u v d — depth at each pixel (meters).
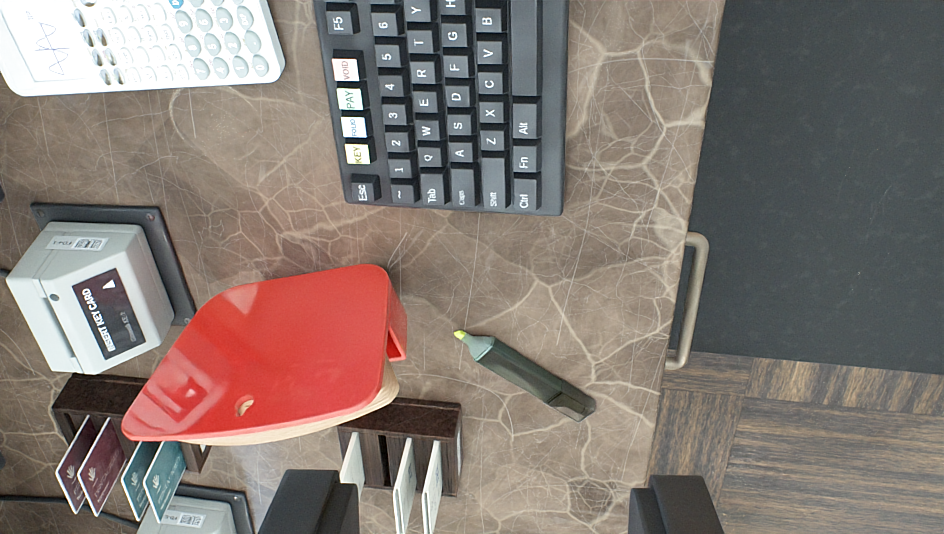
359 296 0.653
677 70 0.554
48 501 0.926
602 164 0.602
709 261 1.791
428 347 0.729
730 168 1.655
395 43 0.542
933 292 1.771
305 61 0.582
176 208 0.671
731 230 1.739
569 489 0.818
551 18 0.526
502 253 0.659
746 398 2.020
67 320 0.658
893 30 1.460
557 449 0.786
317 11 0.542
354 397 0.579
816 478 2.156
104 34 0.571
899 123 1.559
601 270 0.658
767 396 2.009
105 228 0.674
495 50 0.536
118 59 0.582
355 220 0.657
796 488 2.187
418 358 0.738
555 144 0.578
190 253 0.697
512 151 0.583
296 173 0.638
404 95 0.563
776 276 1.794
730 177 1.667
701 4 0.527
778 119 1.582
